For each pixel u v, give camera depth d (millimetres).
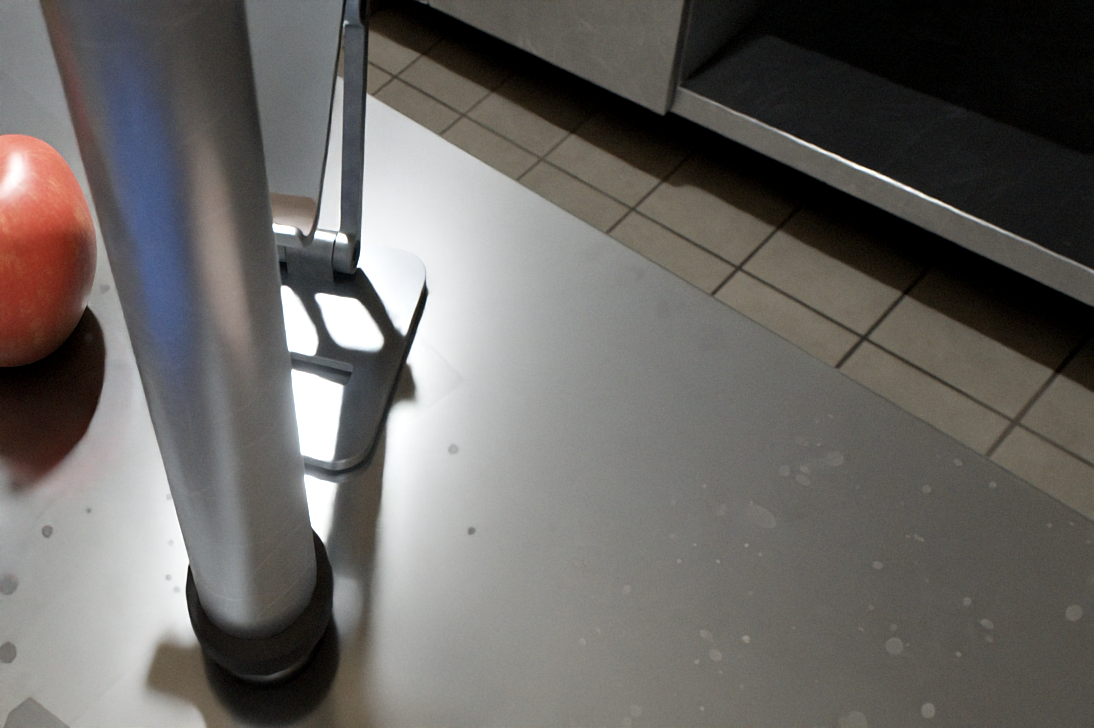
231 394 231
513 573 315
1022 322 1348
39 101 560
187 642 331
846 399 322
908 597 280
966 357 1339
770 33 1533
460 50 2040
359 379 372
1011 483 292
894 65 1424
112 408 403
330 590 306
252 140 200
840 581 288
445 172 436
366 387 368
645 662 288
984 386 1307
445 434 354
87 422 402
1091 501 1185
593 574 308
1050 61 1353
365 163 454
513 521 326
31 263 381
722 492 313
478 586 316
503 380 361
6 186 384
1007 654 265
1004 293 1382
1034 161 1261
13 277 381
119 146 189
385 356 375
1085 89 1309
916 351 1363
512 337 372
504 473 338
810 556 294
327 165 460
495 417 353
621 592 303
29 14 625
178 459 252
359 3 349
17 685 338
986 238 1231
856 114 1387
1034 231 1199
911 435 309
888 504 297
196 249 203
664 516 314
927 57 1417
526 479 334
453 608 314
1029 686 259
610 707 283
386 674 306
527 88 1912
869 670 271
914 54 1427
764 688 276
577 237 394
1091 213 1194
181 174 191
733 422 327
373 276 402
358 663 311
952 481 297
